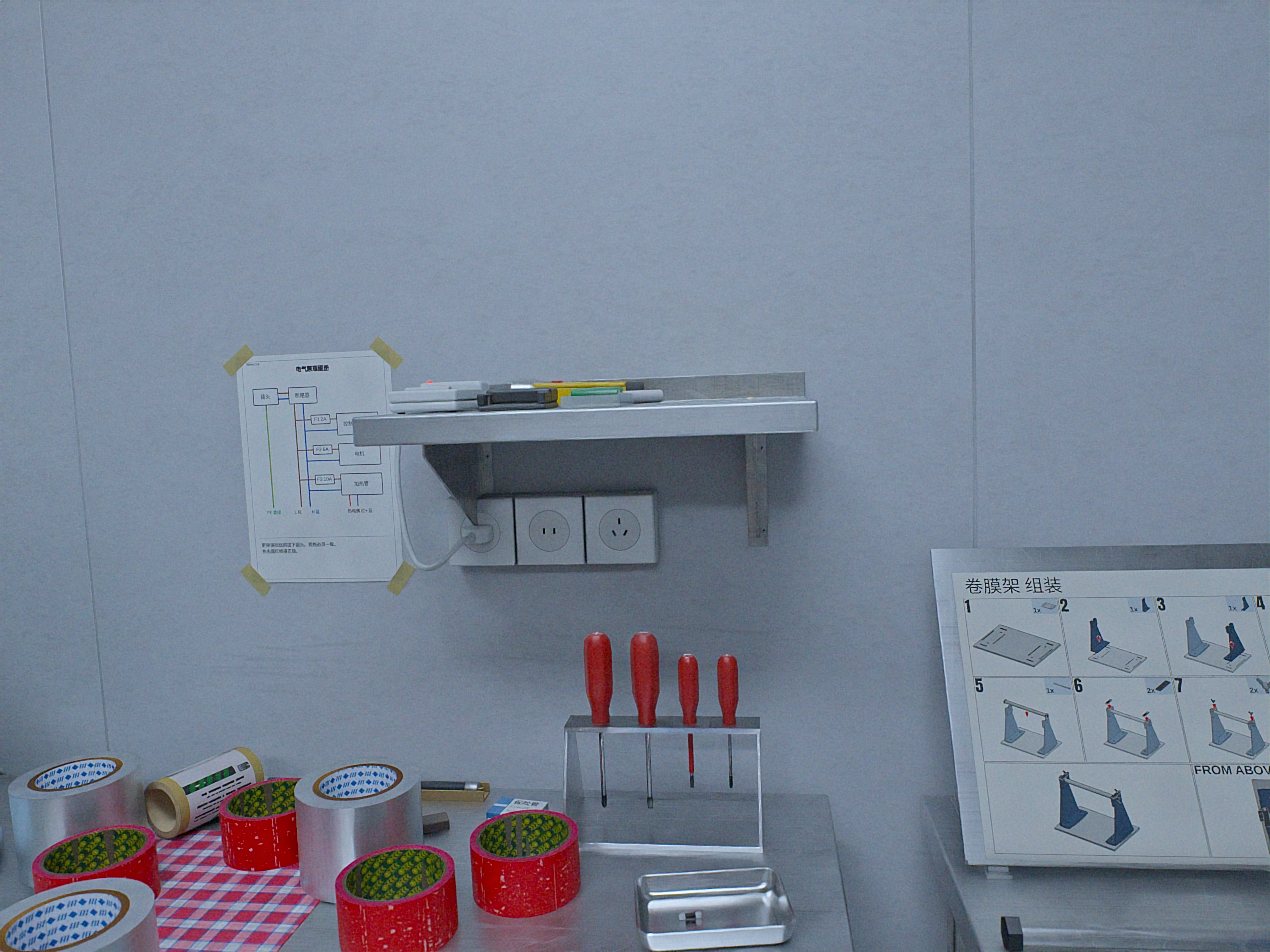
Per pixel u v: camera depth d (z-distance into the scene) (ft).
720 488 3.648
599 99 3.565
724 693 3.220
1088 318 3.409
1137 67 3.305
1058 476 3.477
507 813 3.080
